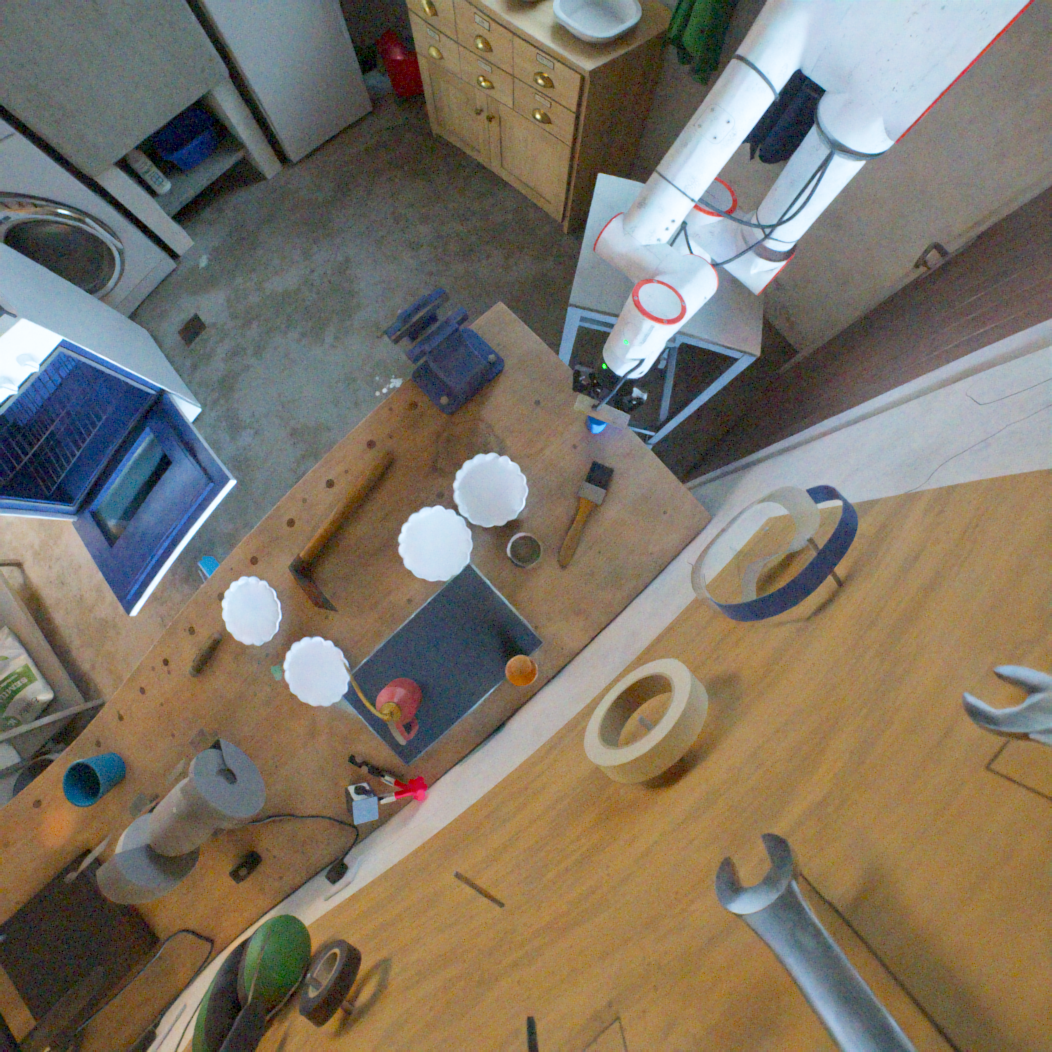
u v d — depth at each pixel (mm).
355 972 315
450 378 873
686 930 189
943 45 340
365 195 1962
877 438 536
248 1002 357
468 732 884
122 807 847
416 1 1256
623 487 931
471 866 423
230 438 1845
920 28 341
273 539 914
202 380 1869
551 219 1952
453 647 895
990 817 132
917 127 896
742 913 139
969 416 365
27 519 1799
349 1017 305
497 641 897
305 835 855
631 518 925
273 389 1866
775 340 1911
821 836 179
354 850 837
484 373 897
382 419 939
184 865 726
